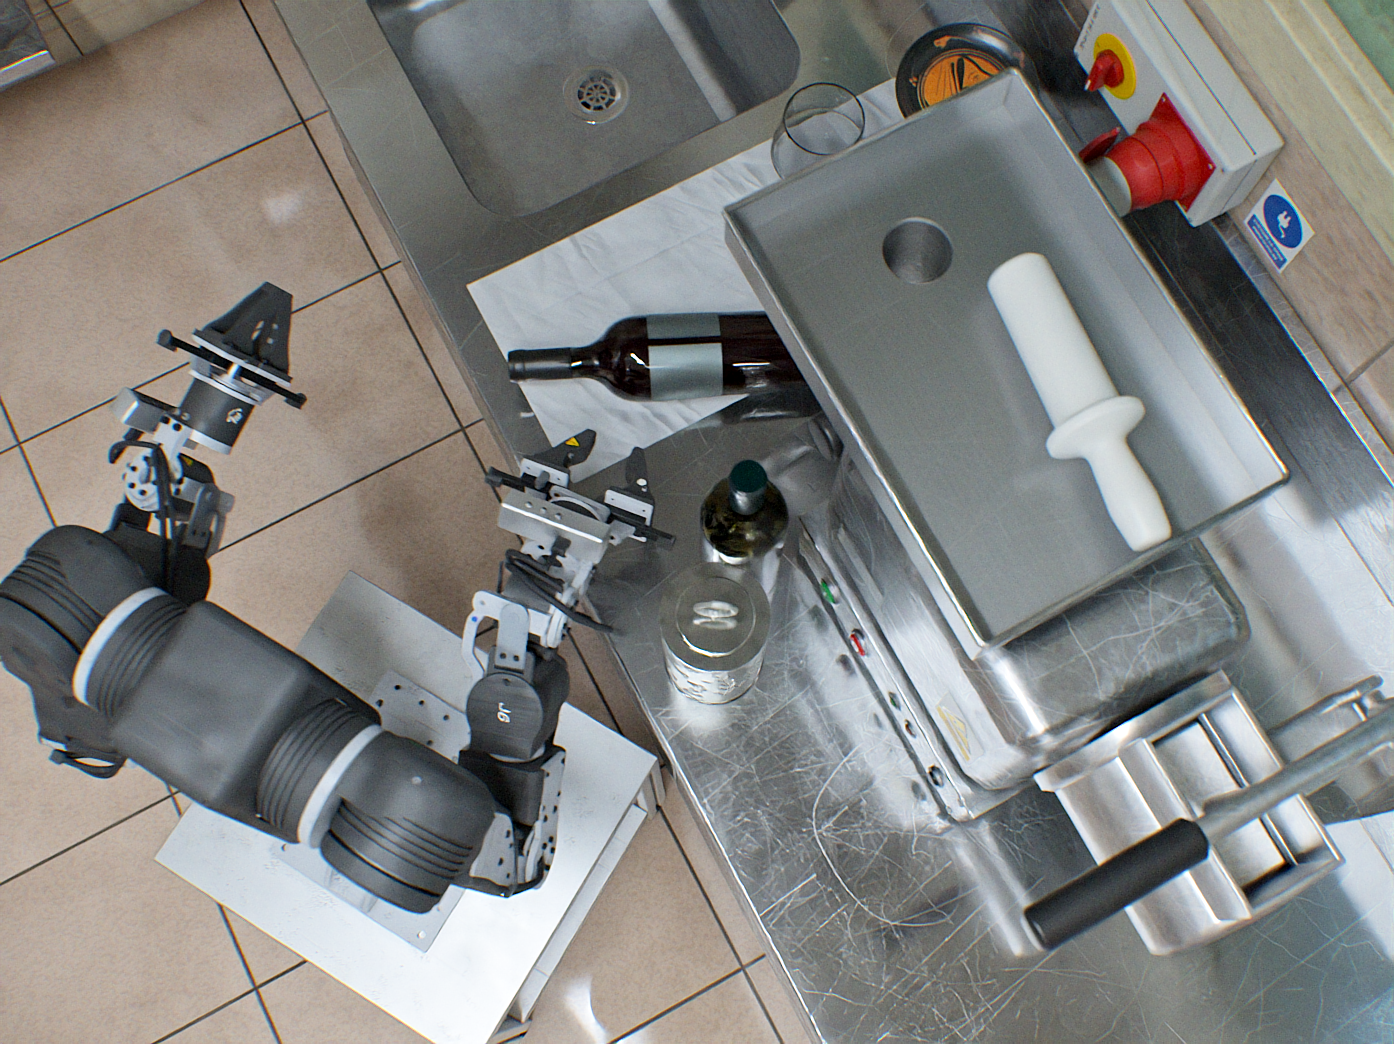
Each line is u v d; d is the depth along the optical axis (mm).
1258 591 1460
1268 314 1419
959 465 1060
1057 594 1035
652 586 1454
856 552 1258
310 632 1852
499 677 1236
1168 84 1321
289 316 1356
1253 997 1356
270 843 1781
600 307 1533
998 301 1066
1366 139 1193
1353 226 1278
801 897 1375
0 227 2515
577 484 1482
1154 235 1545
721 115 1877
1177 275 1540
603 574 1457
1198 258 1487
